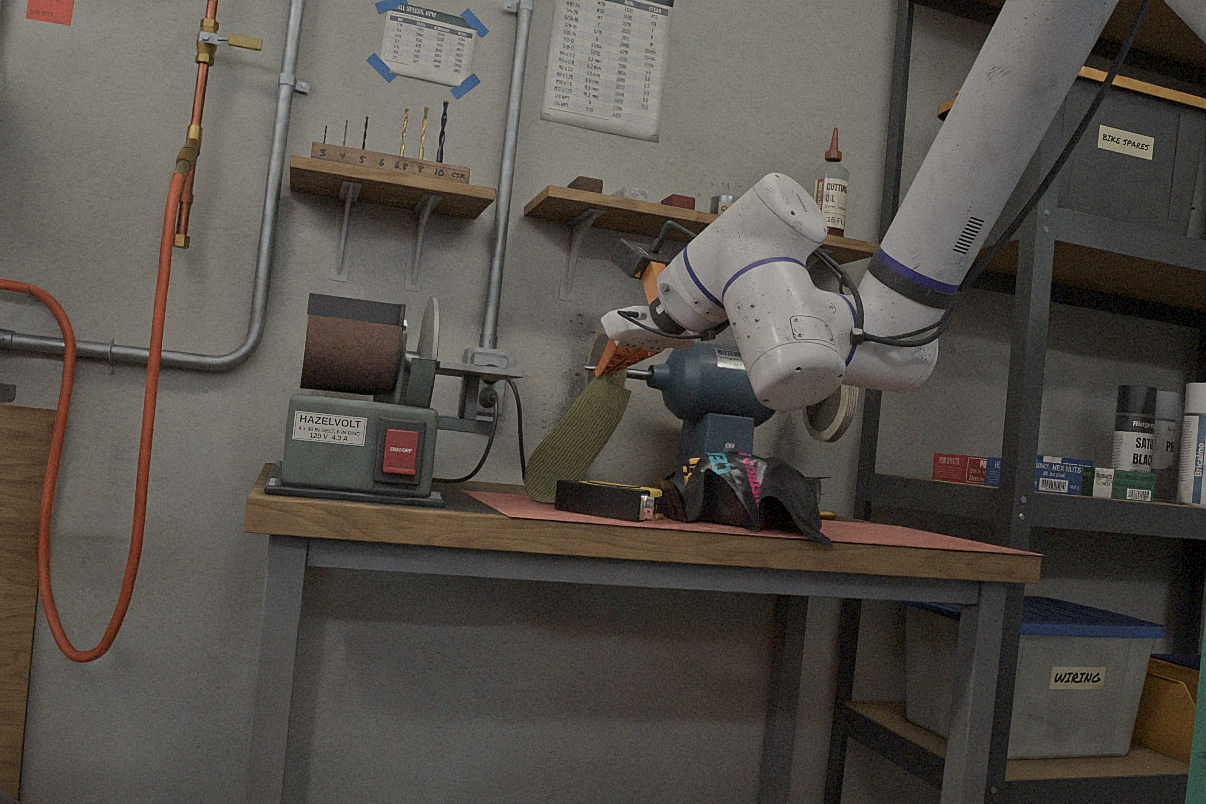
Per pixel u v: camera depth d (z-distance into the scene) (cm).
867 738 168.4
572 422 130.2
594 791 170.6
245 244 154.5
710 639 176.9
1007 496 141.9
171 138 151.4
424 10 162.4
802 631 175.3
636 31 173.1
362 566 104.8
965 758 125.9
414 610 161.9
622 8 172.2
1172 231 158.9
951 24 192.2
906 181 188.9
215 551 153.1
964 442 192.4
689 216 157.8
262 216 152.8
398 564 105.9
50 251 146.4
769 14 180.7
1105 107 154.3
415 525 103.0
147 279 150.4
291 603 102.2
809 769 182.5
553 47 168.8
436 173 149.9
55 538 146.5
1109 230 146.1
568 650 169.4
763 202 107.5
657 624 174.0
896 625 187.9
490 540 105.2
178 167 139.2
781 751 174.1
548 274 168.6
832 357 101.1
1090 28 93.9
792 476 124.8
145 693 150.0
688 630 175.7
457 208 157.2
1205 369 205.2
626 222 164.2
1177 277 175.3
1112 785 146.2
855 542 117.6
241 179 154.4
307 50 157.3
